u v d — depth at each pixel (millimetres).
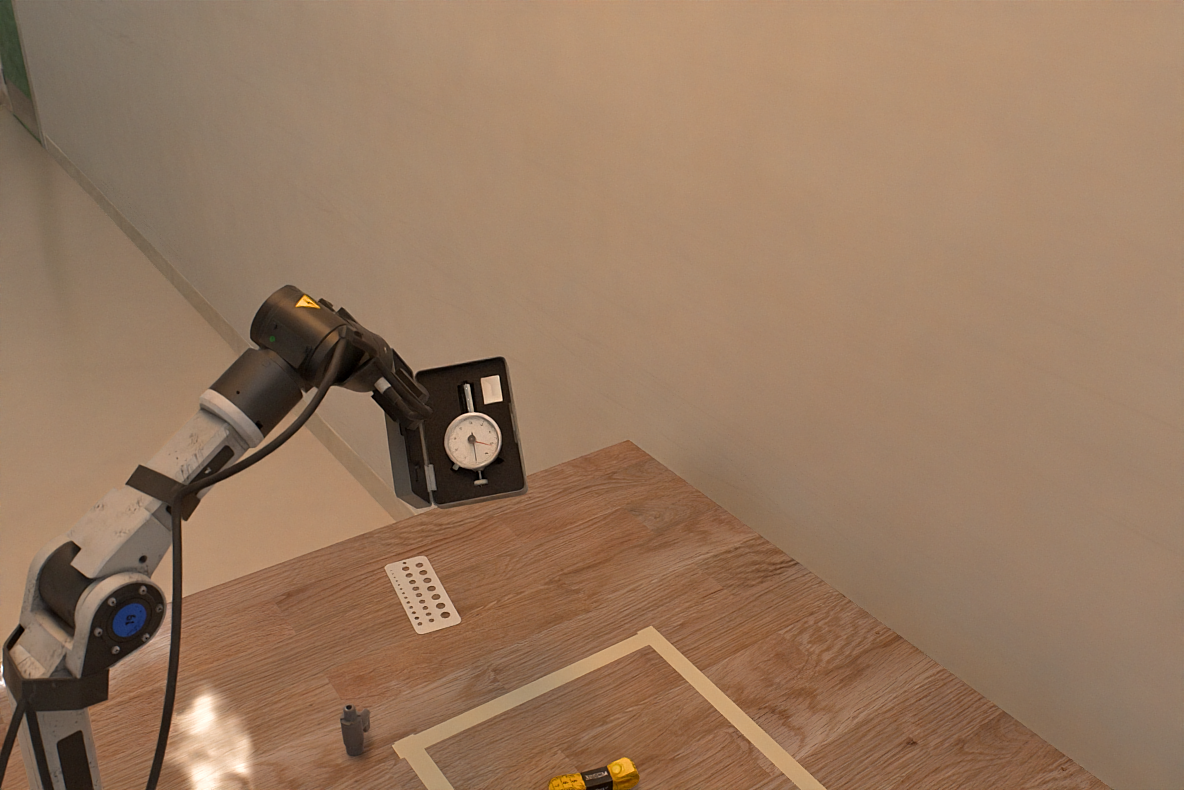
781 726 1248
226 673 1307
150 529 788
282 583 1459
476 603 1431
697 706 1274
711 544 1554
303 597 1435
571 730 1238
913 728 1247
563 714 1260
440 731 1232
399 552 1525
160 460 817
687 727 1245
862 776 1184
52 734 779
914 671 1331
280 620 1394
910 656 1354
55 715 776
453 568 1495
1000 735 1239
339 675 1308
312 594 1441
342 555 1516
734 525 1596
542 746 1216
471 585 1464
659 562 1515
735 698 1287
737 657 1349
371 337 956
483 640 1368
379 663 1328
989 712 1271
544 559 1517
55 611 792
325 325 859
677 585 1471
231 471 789
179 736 1216
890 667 1336
